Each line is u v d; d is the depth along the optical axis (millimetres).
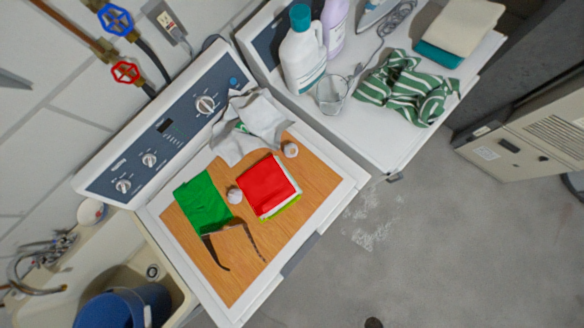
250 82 815
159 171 764
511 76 1033
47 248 793
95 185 666
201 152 782
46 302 884
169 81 740
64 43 524
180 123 731
